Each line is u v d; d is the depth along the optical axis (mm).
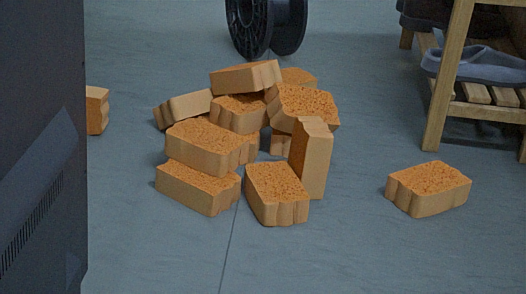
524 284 1332
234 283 1258
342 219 1454
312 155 1451
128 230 1364
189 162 1471
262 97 1667
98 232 1352
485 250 1409
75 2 920
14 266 765
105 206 1425
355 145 1730
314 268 1312
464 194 1529
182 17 2403
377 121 1852
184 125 1515
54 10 851
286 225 1413
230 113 1597
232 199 1462
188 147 1458
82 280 1235
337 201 1510
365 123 1836
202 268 1285
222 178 1448
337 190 1547
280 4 2065
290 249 1354
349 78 2078
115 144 1638
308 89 1638
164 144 1501
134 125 1723
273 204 1387
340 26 2458
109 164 1561
